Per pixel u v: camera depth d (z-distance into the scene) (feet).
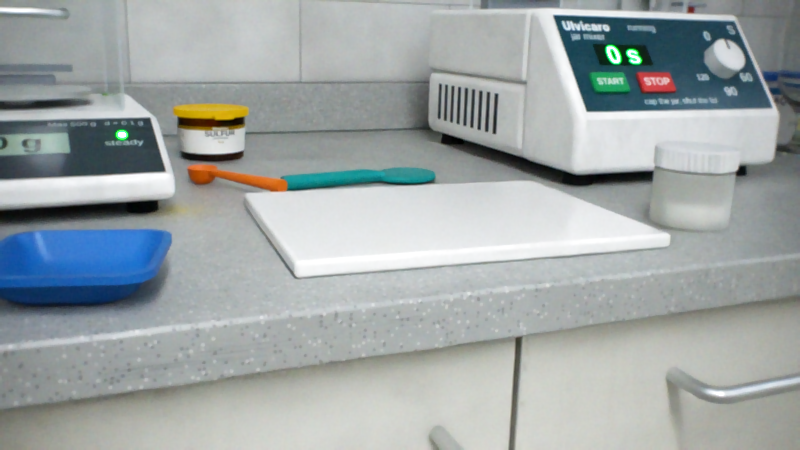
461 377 1.432
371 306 1.253
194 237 1.606
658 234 1.599
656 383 1.625
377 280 1.365
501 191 1.976
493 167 2.506
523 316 1.371
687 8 2.566
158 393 1.219
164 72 2.957
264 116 3.118
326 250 1.421
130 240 1.389
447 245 1.474
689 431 1.697
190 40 2.965
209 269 1.401
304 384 1.313
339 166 2.453
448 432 1.421
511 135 2.452
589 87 2.182
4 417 1.139
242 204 1.908
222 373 1.181
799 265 1.609
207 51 2.998
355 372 1.345
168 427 1.239
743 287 1.562
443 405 1.432
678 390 1.654
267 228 1.593
